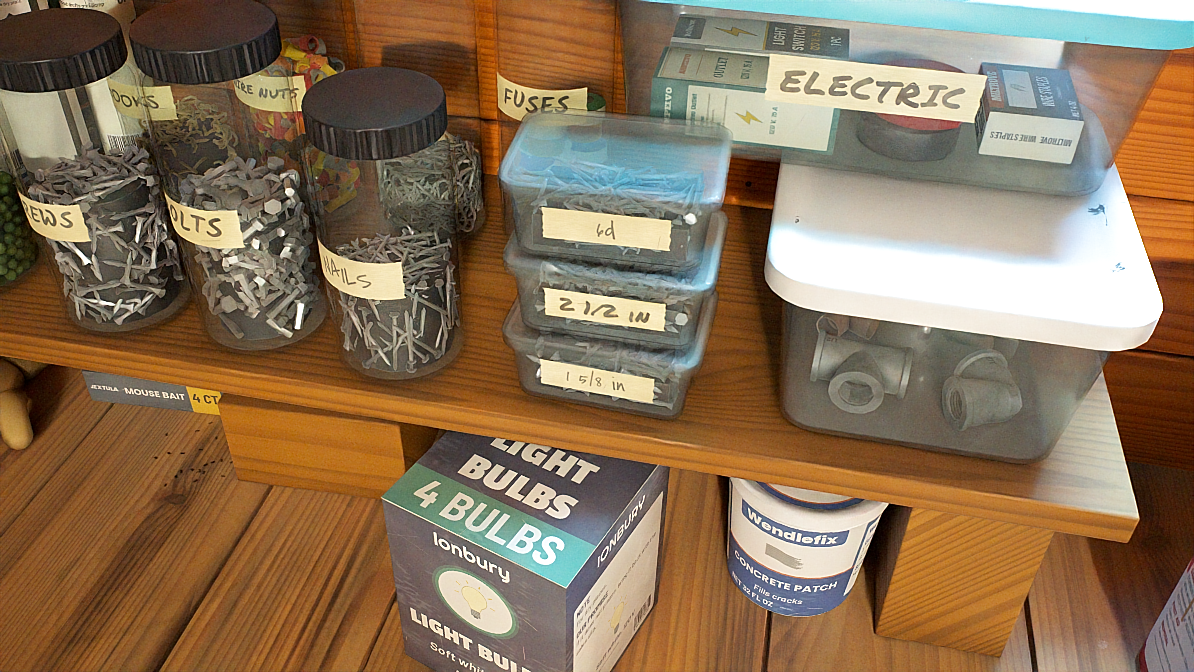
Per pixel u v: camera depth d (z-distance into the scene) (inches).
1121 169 30.35
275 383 26.86
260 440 33.74
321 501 34.56
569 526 25.37
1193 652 26.80
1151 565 33.03
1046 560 33.11
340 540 33.29
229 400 33.10
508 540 25.00
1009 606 28.88
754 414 25.95
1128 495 24.04
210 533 33.44
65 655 29.89
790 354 27.79
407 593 28.00
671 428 25.51
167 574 32.16
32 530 33.43
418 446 34.77
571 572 24.29
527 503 25.92
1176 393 34.52
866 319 27.62
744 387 26.73
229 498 34.60
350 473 34.01
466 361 27.36
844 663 30.08
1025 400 26.51
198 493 34.75
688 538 33.57
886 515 31.85
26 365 38.33
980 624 29.57
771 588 30.56
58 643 30.20
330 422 32.70
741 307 29.36
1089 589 32.26
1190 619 27.15
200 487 34.96
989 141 25.66
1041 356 27.89
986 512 24.35
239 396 33.25
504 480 26.51
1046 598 31.97
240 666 29.69
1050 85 26.34
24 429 35.40
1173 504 35.05
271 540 33.25
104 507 34.22
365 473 33.90
